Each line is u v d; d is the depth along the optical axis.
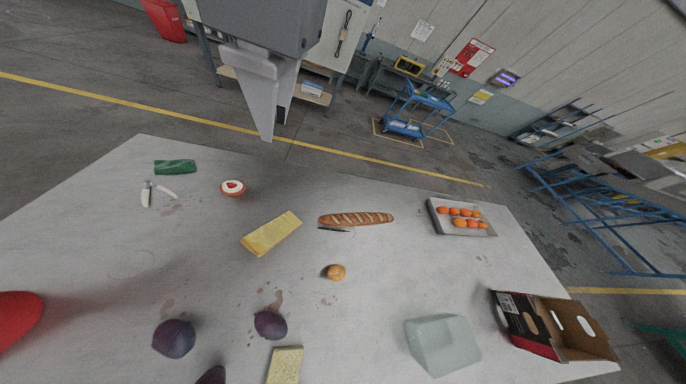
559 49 3.192
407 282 0.568
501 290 0.666
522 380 0.492
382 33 3.108
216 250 0.459
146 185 0.498
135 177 0.510
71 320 0.320
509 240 0.876
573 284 2.011
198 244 0.455
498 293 0.630
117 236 0.414
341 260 0.546
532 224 2.568
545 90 3.919
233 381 0.334
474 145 3.953
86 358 0.300
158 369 0.316
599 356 0.536
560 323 0.642
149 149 0.579
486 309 0.596
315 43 0.136
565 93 3.959
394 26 3.009
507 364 0.506
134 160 0.541
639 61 3.302
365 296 0.502
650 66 3.369
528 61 3.399
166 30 2.508
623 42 3.048
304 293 0.460
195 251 0.443
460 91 4.046
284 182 0.667
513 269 0.757
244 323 0.388
